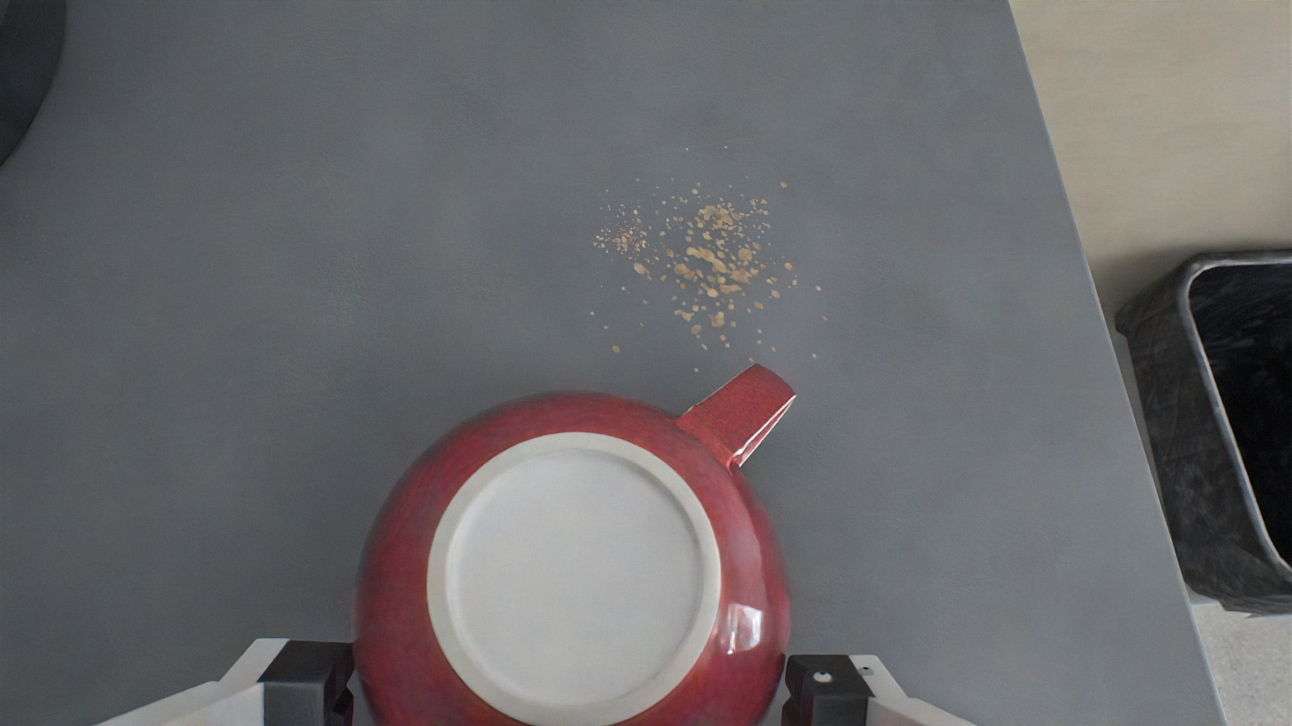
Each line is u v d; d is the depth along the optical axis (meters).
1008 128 0.246
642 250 0.222
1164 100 0.583
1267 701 1.080
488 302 0.213
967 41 0.257
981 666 0.190
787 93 0.245
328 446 0.197
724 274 0.221
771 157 0.236
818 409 0.210
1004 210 0.236
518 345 0.210
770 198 0.231
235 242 0.214
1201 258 0.762
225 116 0.227
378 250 0.216
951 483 0.205
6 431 0.193
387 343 0.207
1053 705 0.188
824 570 0.195
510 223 0.222
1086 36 0.517
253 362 0.203
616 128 0.236
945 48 0.255
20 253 0.209
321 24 0.241
